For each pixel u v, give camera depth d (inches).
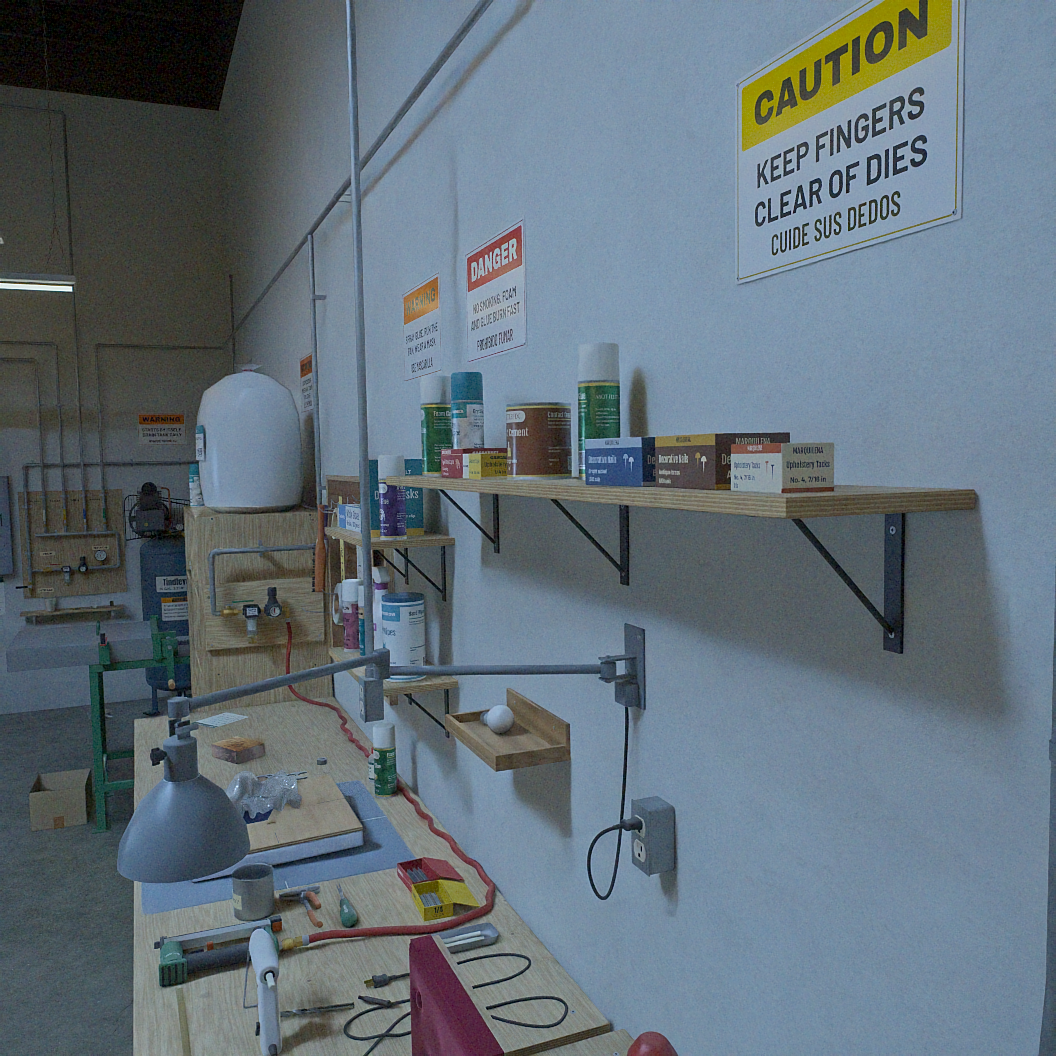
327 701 148.57
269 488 148.33
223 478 147.64
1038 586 32.11
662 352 54.09
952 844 36.07
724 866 50.57
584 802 66.56
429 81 86.11
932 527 36.28
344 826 90.76
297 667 149.87
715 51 48.00
